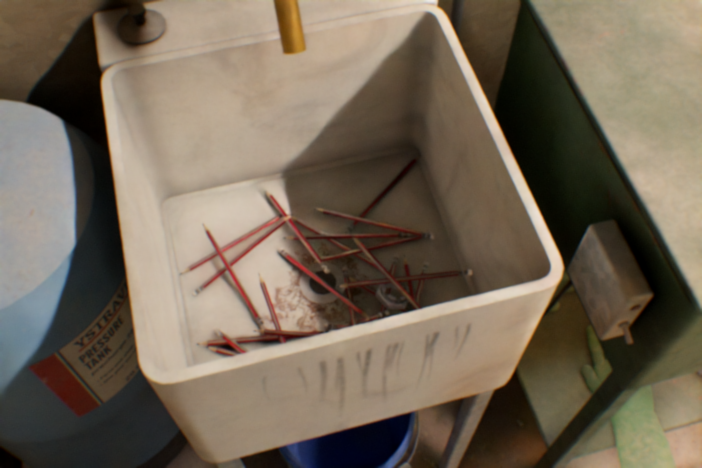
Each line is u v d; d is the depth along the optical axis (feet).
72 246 2.927
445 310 2.541
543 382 4.646
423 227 3.847
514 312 2.692
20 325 2.862
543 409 4.559
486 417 5.249
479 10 3.900
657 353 2.888
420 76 3.620
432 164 3.884
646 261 2.775
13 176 2.952
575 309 4.897
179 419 2.764
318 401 2.936
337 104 3.649
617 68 2.948
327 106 3.641
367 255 3.533
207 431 2.887
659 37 3.034
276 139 3.749
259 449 3.259
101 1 3.241
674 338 2.756
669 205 2.623
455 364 2.999
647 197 2.640
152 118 3.390
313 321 3.582
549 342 4.780
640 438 4.437
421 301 3.635
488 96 4.535
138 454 4.331
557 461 4.293
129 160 3.063
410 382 3.039
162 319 2.940
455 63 3.155
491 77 4.390
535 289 2.583
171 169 3.727
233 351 3.486
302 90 3.499
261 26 3.216
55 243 2.902
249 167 3.881
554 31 3.049
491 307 2.593
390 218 3.874
